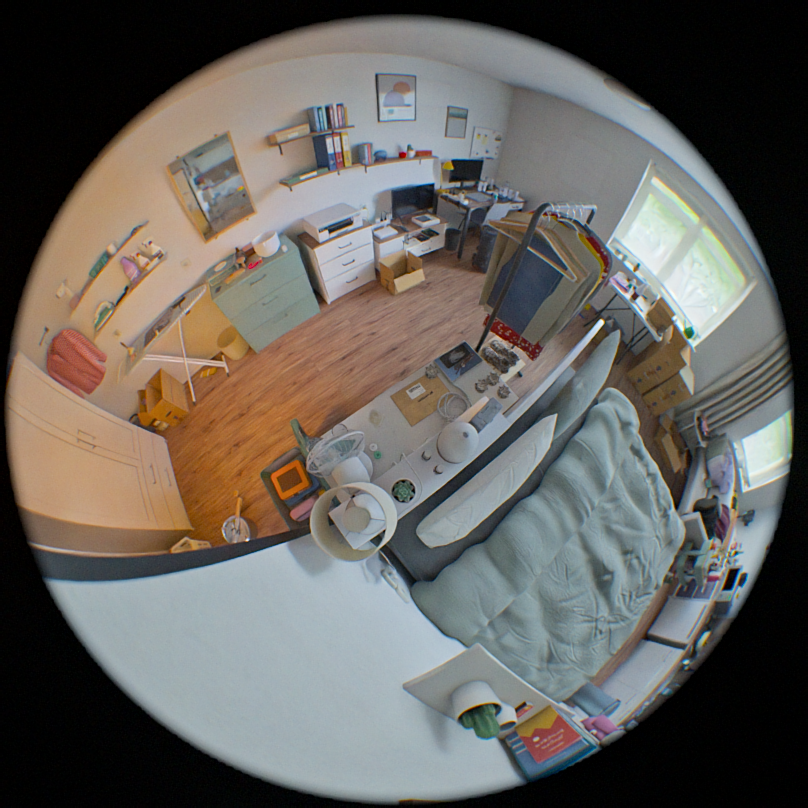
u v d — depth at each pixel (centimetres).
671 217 66.9
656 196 65.8
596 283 74.8
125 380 129.3
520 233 71.8
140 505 97.7
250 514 154.7
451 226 266.7
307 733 6.3
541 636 73.2
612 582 77.1
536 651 69.0
